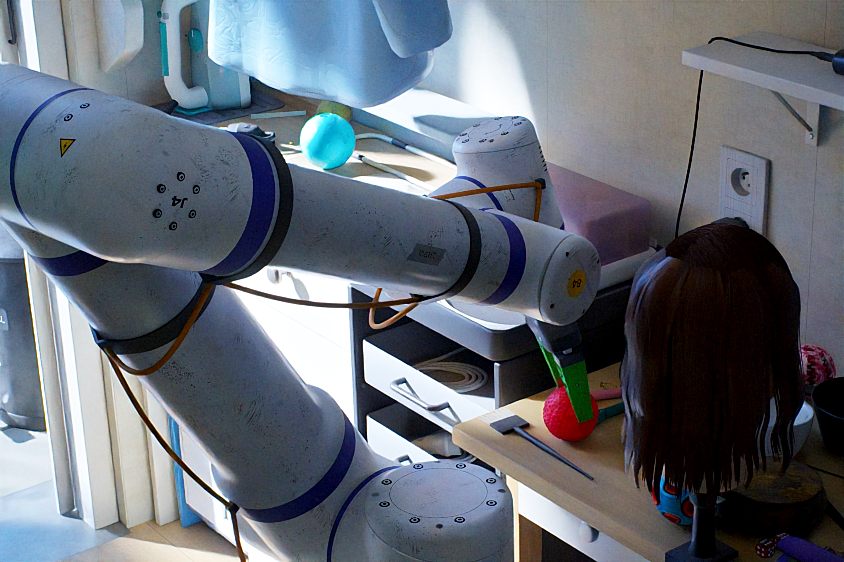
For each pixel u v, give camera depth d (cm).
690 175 246.7
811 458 213.7
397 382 249.6
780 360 178.8
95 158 142.4
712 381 176.4
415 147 296.2
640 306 177.7
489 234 178.3
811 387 218.0
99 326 167.5
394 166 287.8
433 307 237.7
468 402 239.1
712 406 178.0
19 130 148.7
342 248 162.3
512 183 202.0
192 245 148.3
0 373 386.5
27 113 149.3
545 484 210.6
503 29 271.9
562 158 268.6
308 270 163.0
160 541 344.6
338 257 162.8
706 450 179.3
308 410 184.4
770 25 227.3
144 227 143.5
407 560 179.6
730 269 175.4
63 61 313.3
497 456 217.3
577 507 206.5
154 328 166.7
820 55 210.1
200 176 146.2
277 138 302.6
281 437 181.5
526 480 213.6
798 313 179.8
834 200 226.3
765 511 195.2
